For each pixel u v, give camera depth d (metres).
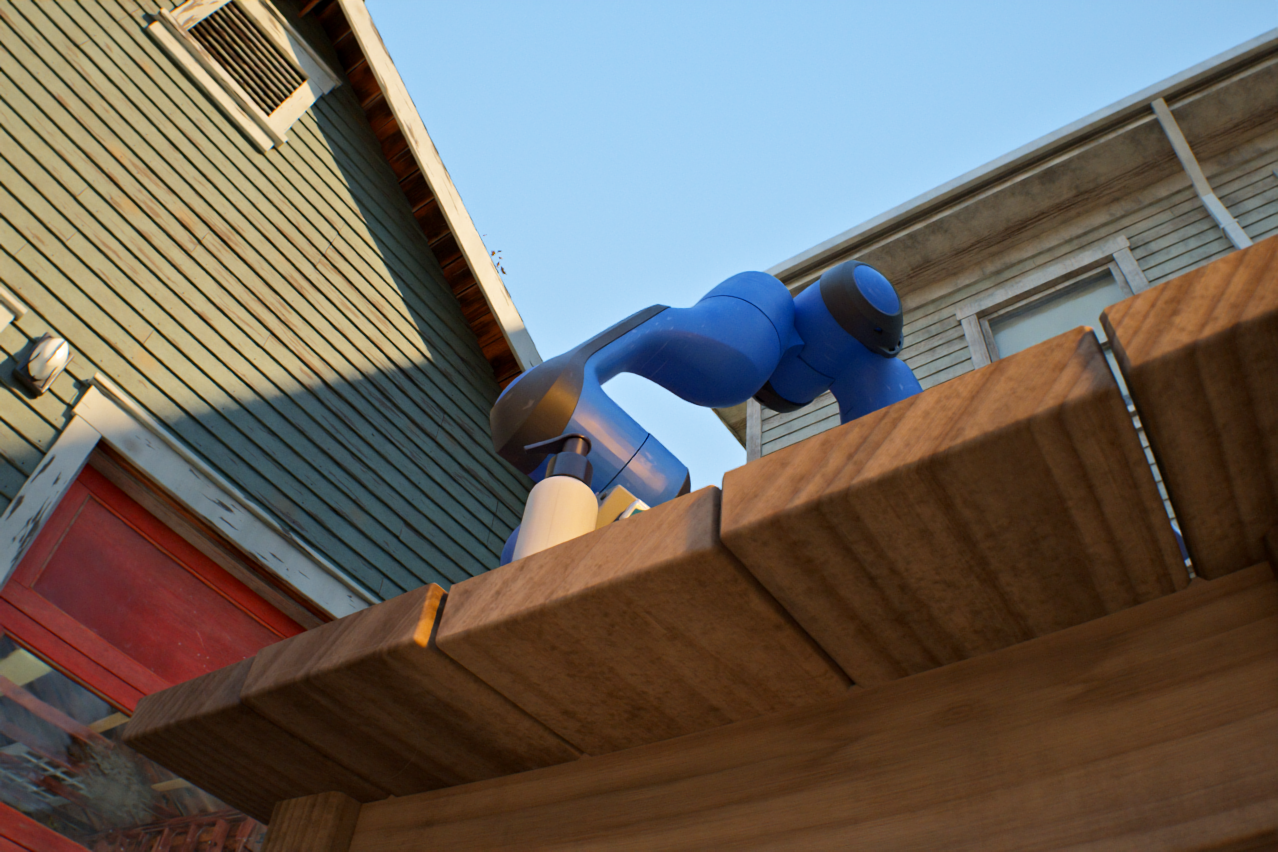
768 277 0.991
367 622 0.424
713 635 0.363
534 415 0.717
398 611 0.414
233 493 2.691
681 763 0.411
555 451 0.566
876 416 0.316
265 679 0.448
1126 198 5.293
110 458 2.448
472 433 3.907
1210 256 4.595
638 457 0.736
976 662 0.356
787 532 0.316
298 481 3.000
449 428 3.789
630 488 0.729
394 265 3.894
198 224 3.020
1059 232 5.476
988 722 0.335
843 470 0.308
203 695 0.488
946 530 0.308
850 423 0.322
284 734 0.476
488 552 3.698
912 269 5.880
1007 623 0.342
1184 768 0.276
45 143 2.563
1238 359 0.247
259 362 3.038
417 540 3.374
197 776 0.538
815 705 0.390
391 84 3.957
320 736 0.468
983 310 5.425
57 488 2.210
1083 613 0.334
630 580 0.344
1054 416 0.270
